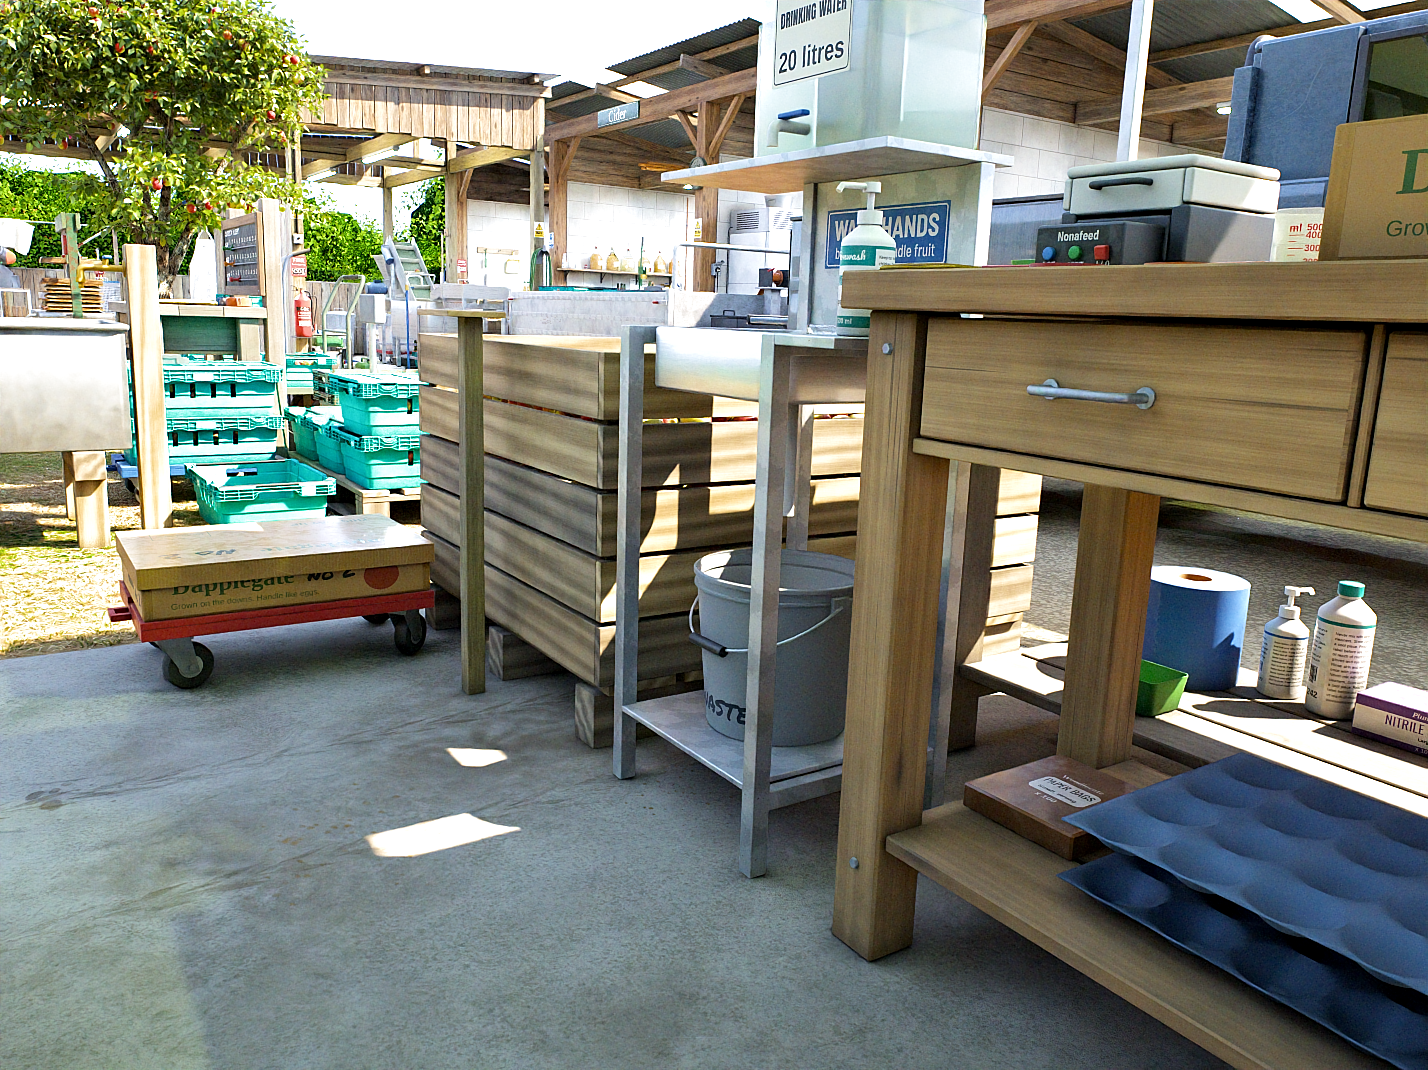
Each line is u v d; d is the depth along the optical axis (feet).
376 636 8.876
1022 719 7.546
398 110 36.747
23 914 4.744
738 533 6.997
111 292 40.616
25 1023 4.040
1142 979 3.572
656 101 39.405
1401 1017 3.313
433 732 6.930
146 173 25.165
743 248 22.826
